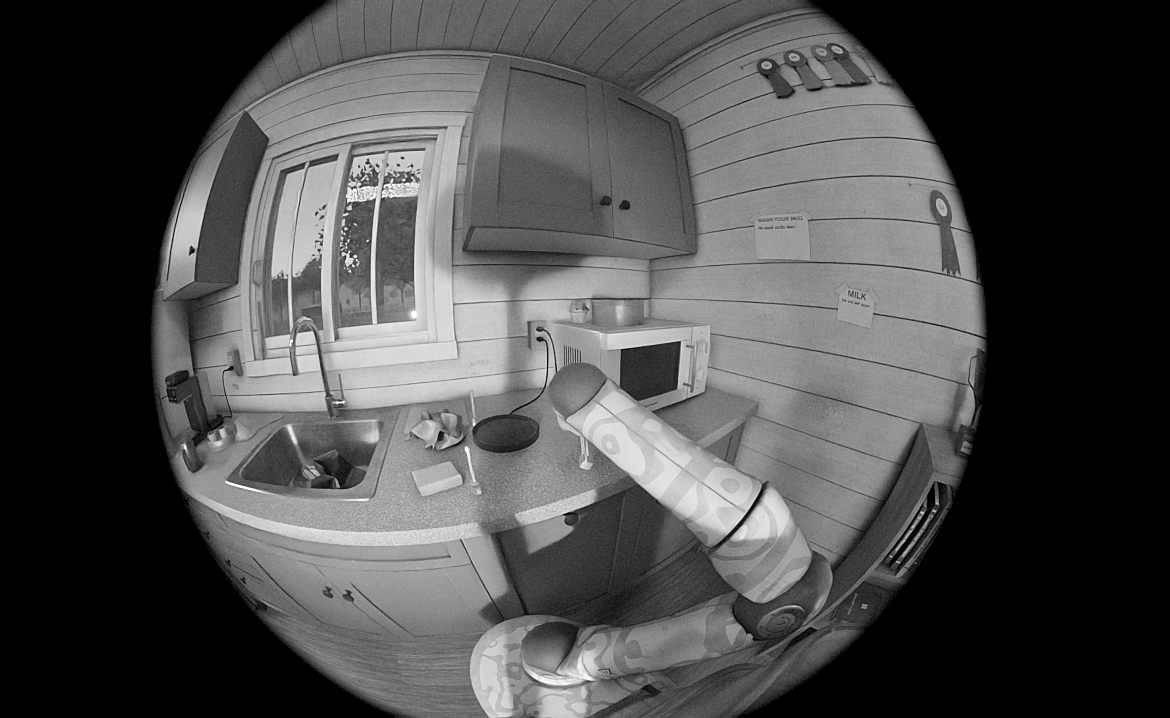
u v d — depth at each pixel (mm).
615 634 153
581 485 458
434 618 359
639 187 790
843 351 472
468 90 714
